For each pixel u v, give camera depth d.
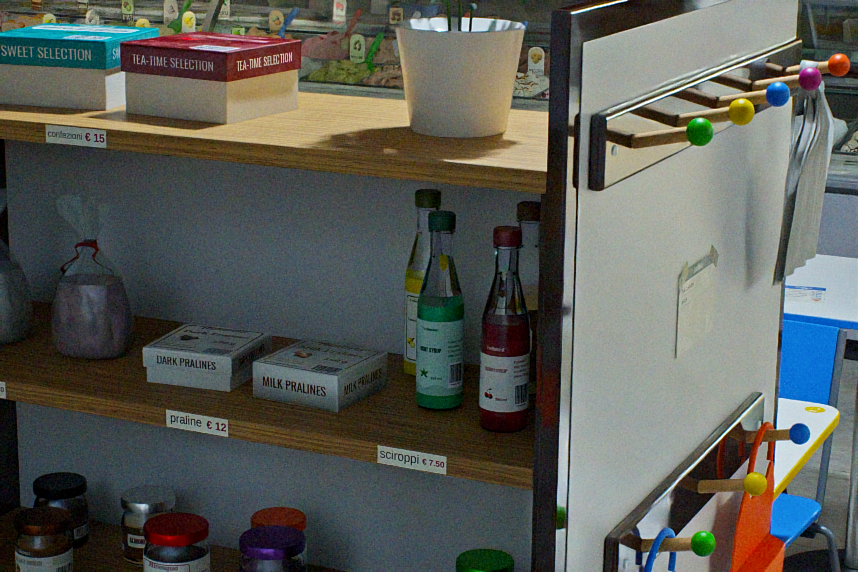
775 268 2.501
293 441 2.126
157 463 2.636
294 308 2.482
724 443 2.443
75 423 2.685
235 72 2.160
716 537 2.525
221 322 2.537
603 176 1.894
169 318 2.573
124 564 2.549
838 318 4.069
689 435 2.347
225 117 2.165
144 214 2.554
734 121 2.061
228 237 2.503
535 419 1.984
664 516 2.229
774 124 2.554
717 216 2.349
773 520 3.695
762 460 2.712
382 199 2.389
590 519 2.030
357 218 2.411
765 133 2.516
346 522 2.520
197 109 2.184
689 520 2.332
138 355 2.404
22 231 2.651
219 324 2.539
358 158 1.997
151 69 2.204
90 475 2.694
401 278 2.402
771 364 2.695
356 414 2.177
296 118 2.216
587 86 1.866
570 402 1.932
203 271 2.532
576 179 1.872
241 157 2.060
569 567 1.984
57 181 2.606
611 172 1.912
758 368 2.629
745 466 2.625
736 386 2.530
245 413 2.176
